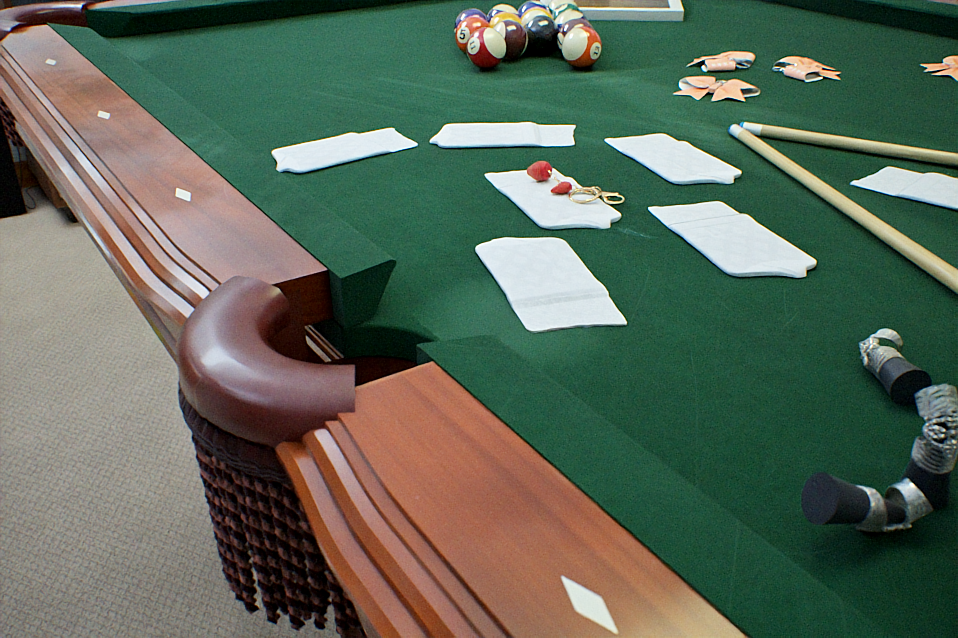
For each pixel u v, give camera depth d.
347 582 0.433
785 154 1.003
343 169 0.976
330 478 0.483
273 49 1.453
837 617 0.384
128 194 0.815
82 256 2.594
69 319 2.278
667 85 1.250
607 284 0.739
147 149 0.911
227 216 0.762
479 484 0.460
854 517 0.466
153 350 2.145
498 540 0.425
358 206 0.886
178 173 0.851
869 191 0.906
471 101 1.193
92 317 2.285
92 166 0.887
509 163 0.988
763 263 0.755
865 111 1.135
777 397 0.597
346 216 0.865
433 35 1.531
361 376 0.559
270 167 0.865
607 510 0.440
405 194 0.913
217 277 0.664
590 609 0.388
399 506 0.448
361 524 0.450
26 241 2.686
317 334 1.129
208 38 1.523
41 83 1.127
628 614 0.386
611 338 0.664
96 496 1.695
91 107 1.037
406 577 0.417
